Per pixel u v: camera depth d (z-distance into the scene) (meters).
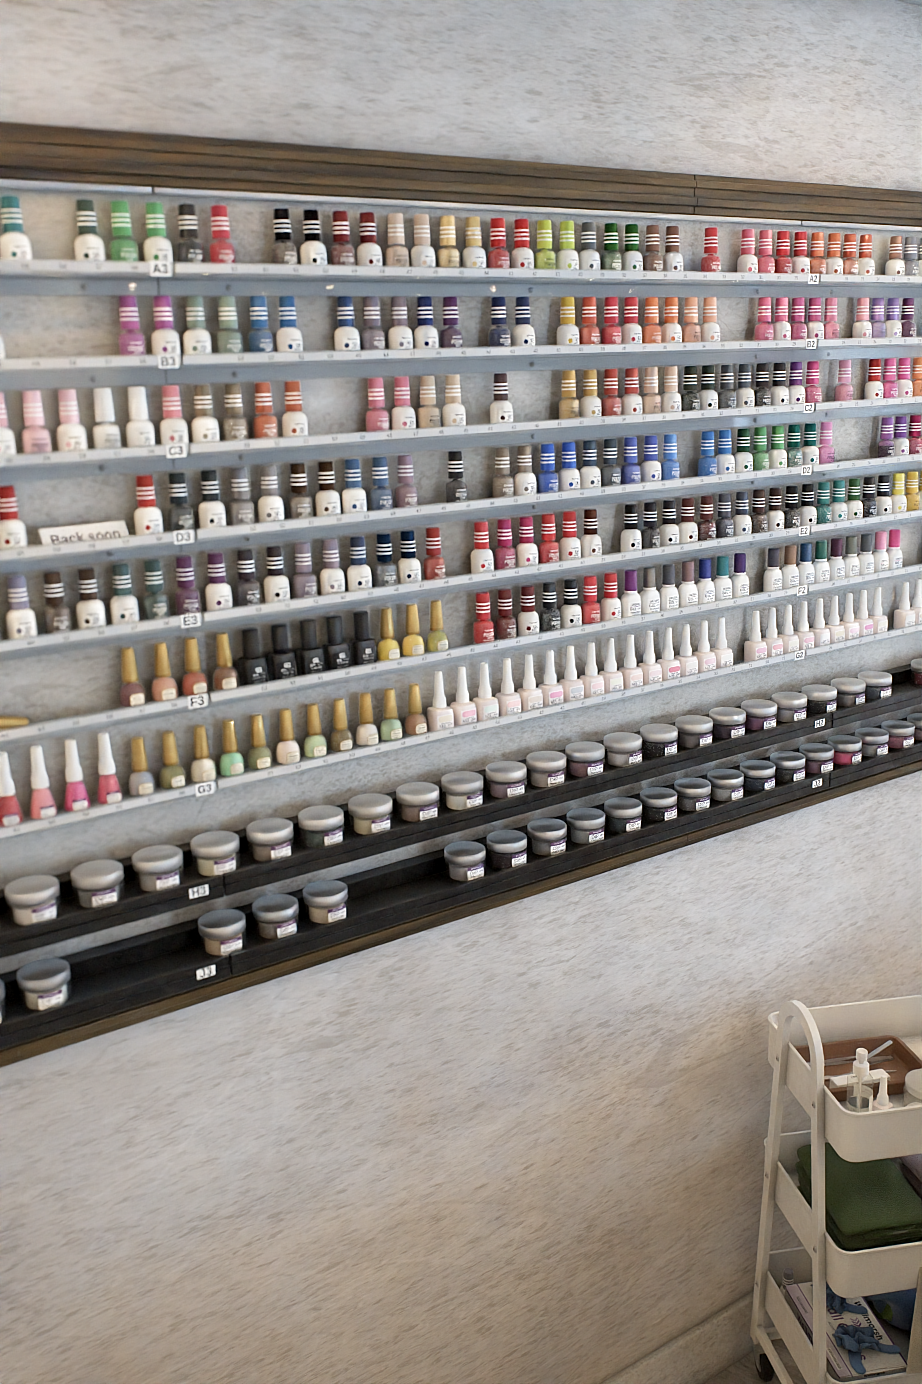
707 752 1.838
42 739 1.378
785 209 1.836
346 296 1.452
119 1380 1.598
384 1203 1.793
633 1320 2.161
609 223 1.649
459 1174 1.865
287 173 1.396
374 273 1.446
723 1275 2.284
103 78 1.293
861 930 2.326
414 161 1.484
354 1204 1.762
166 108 1.335
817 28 1.841
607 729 1.855
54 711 1.380
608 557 1.728
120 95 1.306
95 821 1.431
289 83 1.406
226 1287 1.665
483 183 1.546
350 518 1.488
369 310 1.474
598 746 1.754
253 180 1.376
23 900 1.315
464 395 1.605
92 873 1.364
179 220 1.335
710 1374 2.291
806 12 1.823
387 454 1.557
